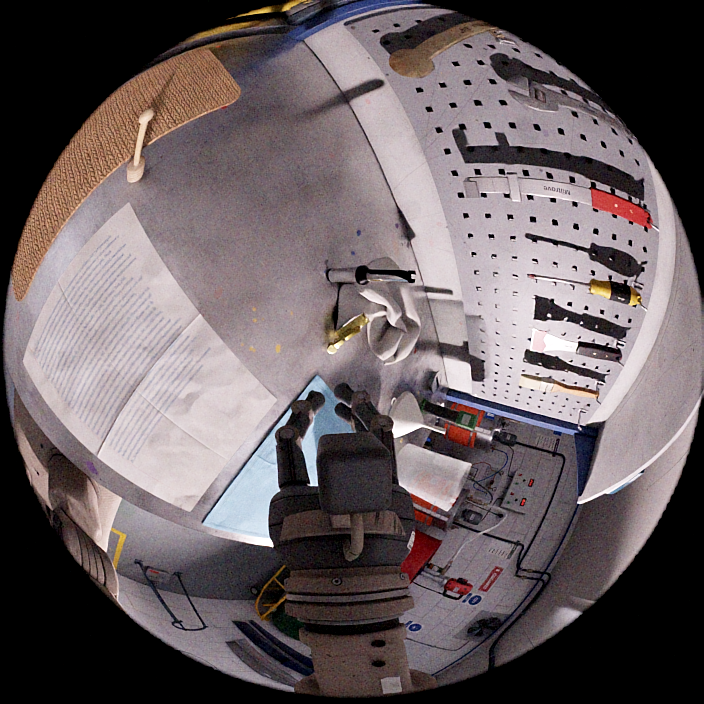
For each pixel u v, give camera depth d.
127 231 0.133
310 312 0.326
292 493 0.107
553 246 0.269
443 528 1.474
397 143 0.308
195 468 0.228
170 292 0.187
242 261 0.240
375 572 0.070
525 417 0.635
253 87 0.154
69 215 0.061
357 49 0.148
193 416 0.224
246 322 0.260
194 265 0.200
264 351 0.285
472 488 1.966
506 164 0.223
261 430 0.298
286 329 0.303
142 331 0.170
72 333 0.104
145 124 0.053
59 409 0.086
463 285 0.453
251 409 0.282
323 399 0.194
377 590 0.061
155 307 0.177
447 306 0.554
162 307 0.183
